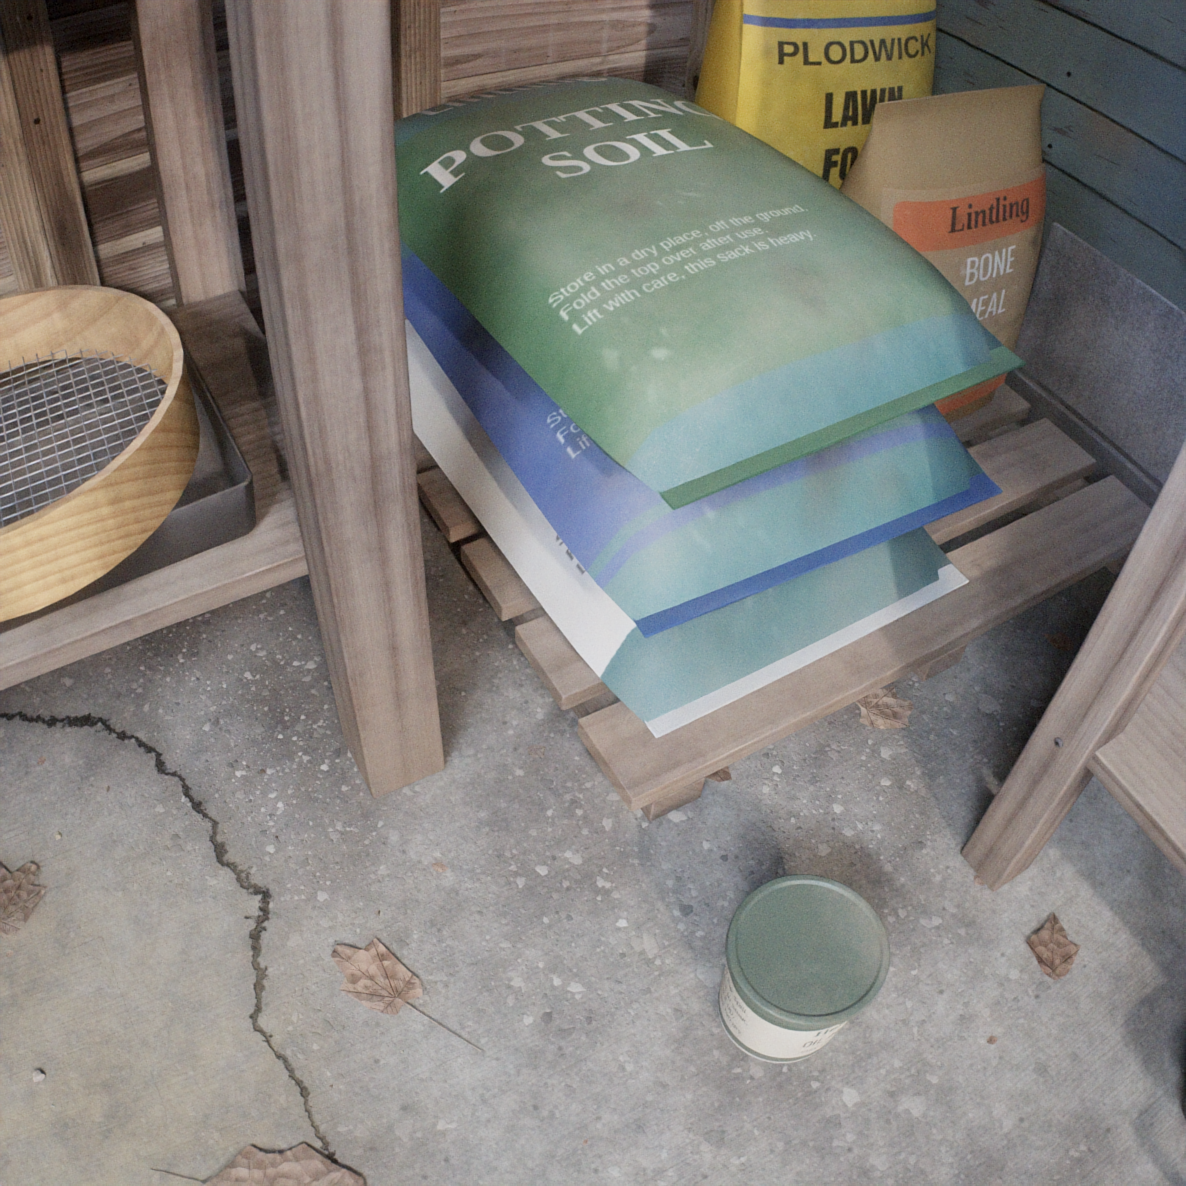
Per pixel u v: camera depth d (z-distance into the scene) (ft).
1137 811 2.116
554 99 2.870
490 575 3.101
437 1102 2.218
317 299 1.710
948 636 3.024
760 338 2.175
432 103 3.333
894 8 3.234
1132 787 2.127
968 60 3.603
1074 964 2.491
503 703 3.001
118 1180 1.993
